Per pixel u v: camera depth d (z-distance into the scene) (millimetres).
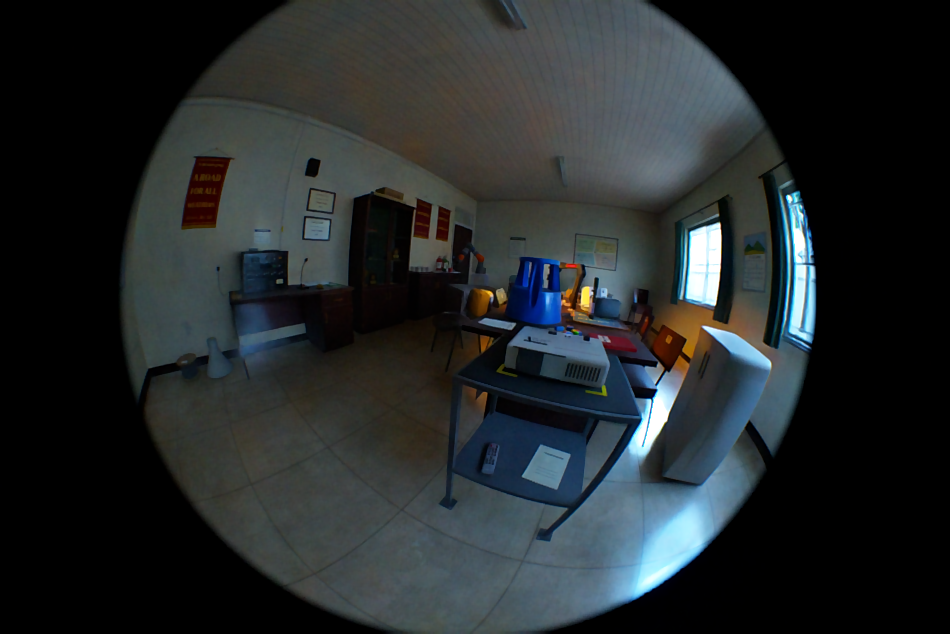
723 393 410
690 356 2011
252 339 1567
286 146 1458
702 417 489
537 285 1318
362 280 2608
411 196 3624
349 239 2690
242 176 1116
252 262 1322
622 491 604
